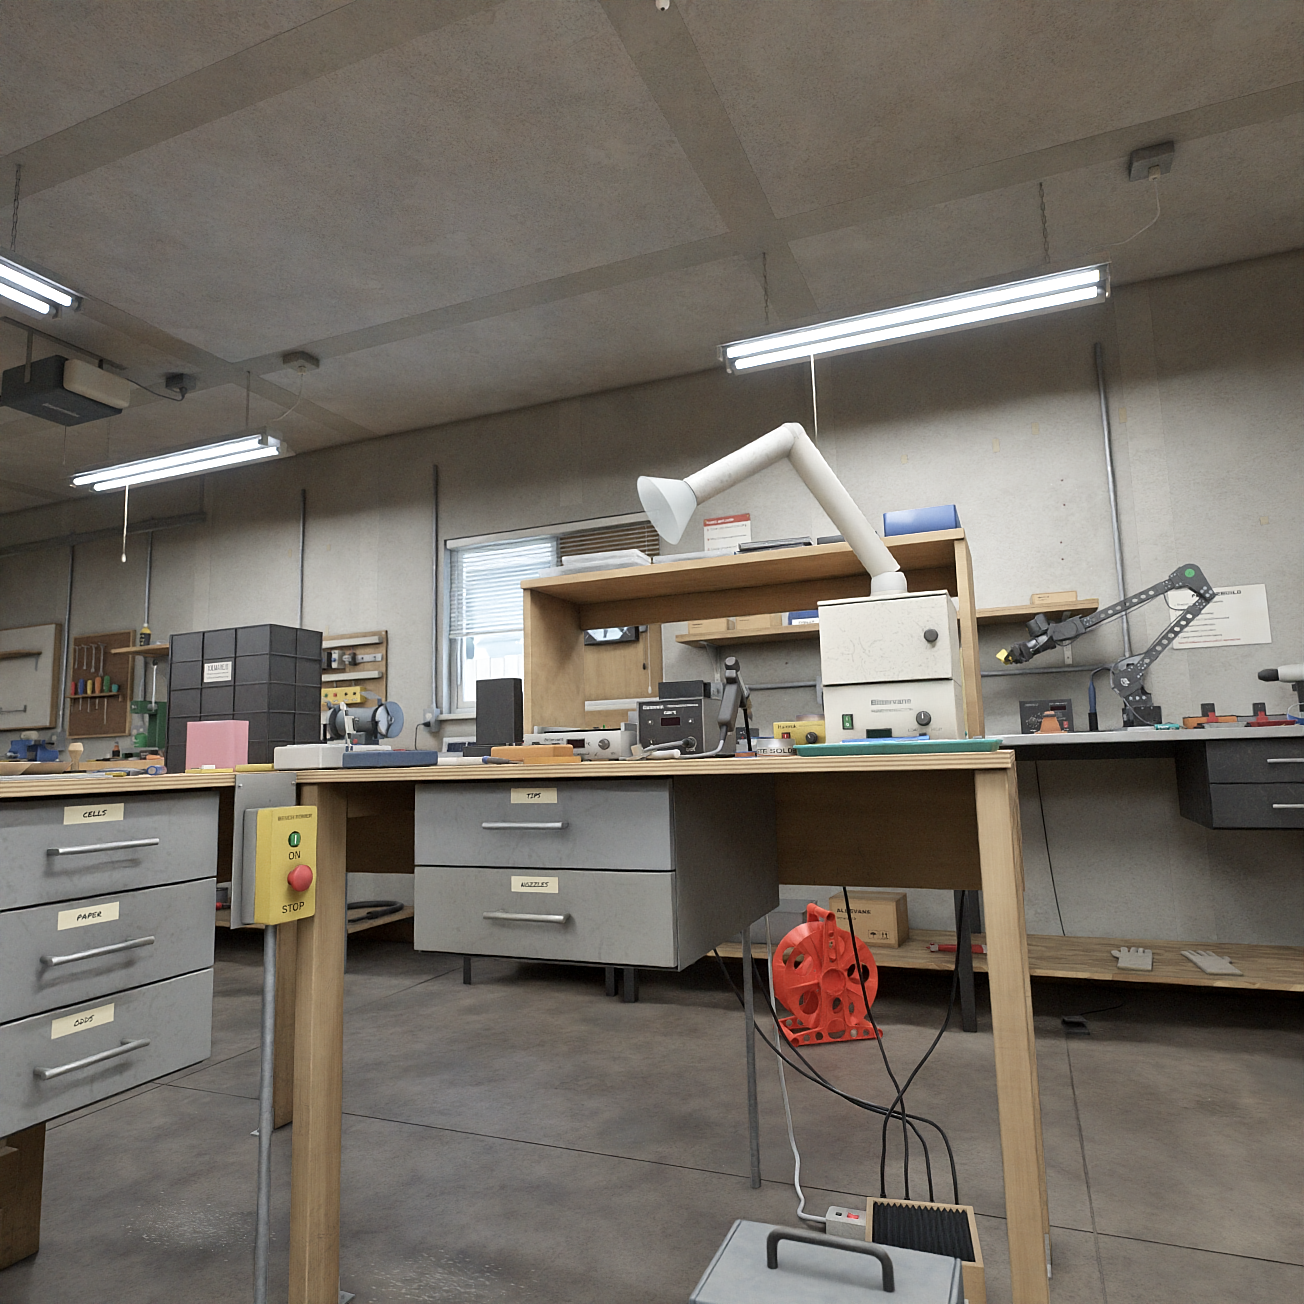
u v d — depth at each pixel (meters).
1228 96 2.390
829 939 2.643
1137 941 3.025
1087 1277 1.424
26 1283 1.494
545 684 1.845
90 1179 1.870
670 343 3.725
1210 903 3.037
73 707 5.355
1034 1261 0.974
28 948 1.056
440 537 4.464
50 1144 2.053
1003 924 1.022
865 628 1.301
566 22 2.087
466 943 1.323
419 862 1.371
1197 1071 2.297
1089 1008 2.871
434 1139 2.019
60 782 1.086
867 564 1.387
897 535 1.554
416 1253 1.551
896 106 2.391
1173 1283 1.402
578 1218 1.653
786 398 3.831
